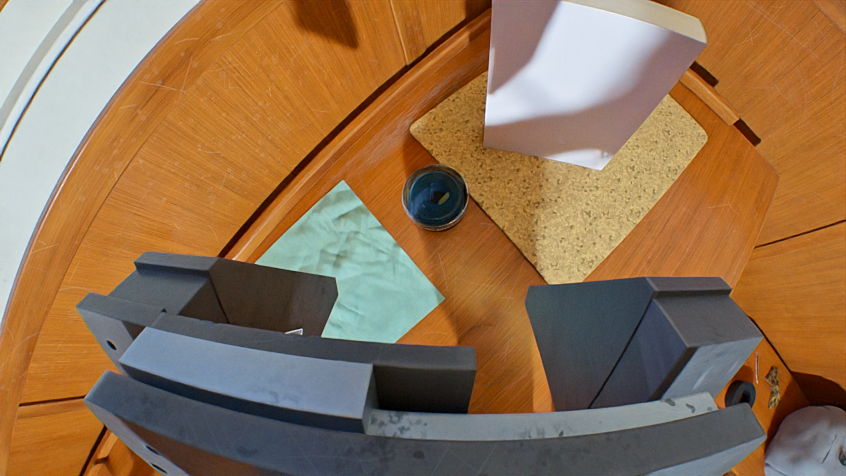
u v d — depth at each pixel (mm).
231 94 214
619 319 68
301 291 109
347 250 325
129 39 123
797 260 370
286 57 229
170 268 58
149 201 212
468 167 324
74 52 99
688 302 55
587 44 162
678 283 58
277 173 323
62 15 77
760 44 231
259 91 234
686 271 278
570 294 99
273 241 339
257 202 328
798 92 223
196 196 253
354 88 319
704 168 296
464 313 299
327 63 267
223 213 296
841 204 240
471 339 294
